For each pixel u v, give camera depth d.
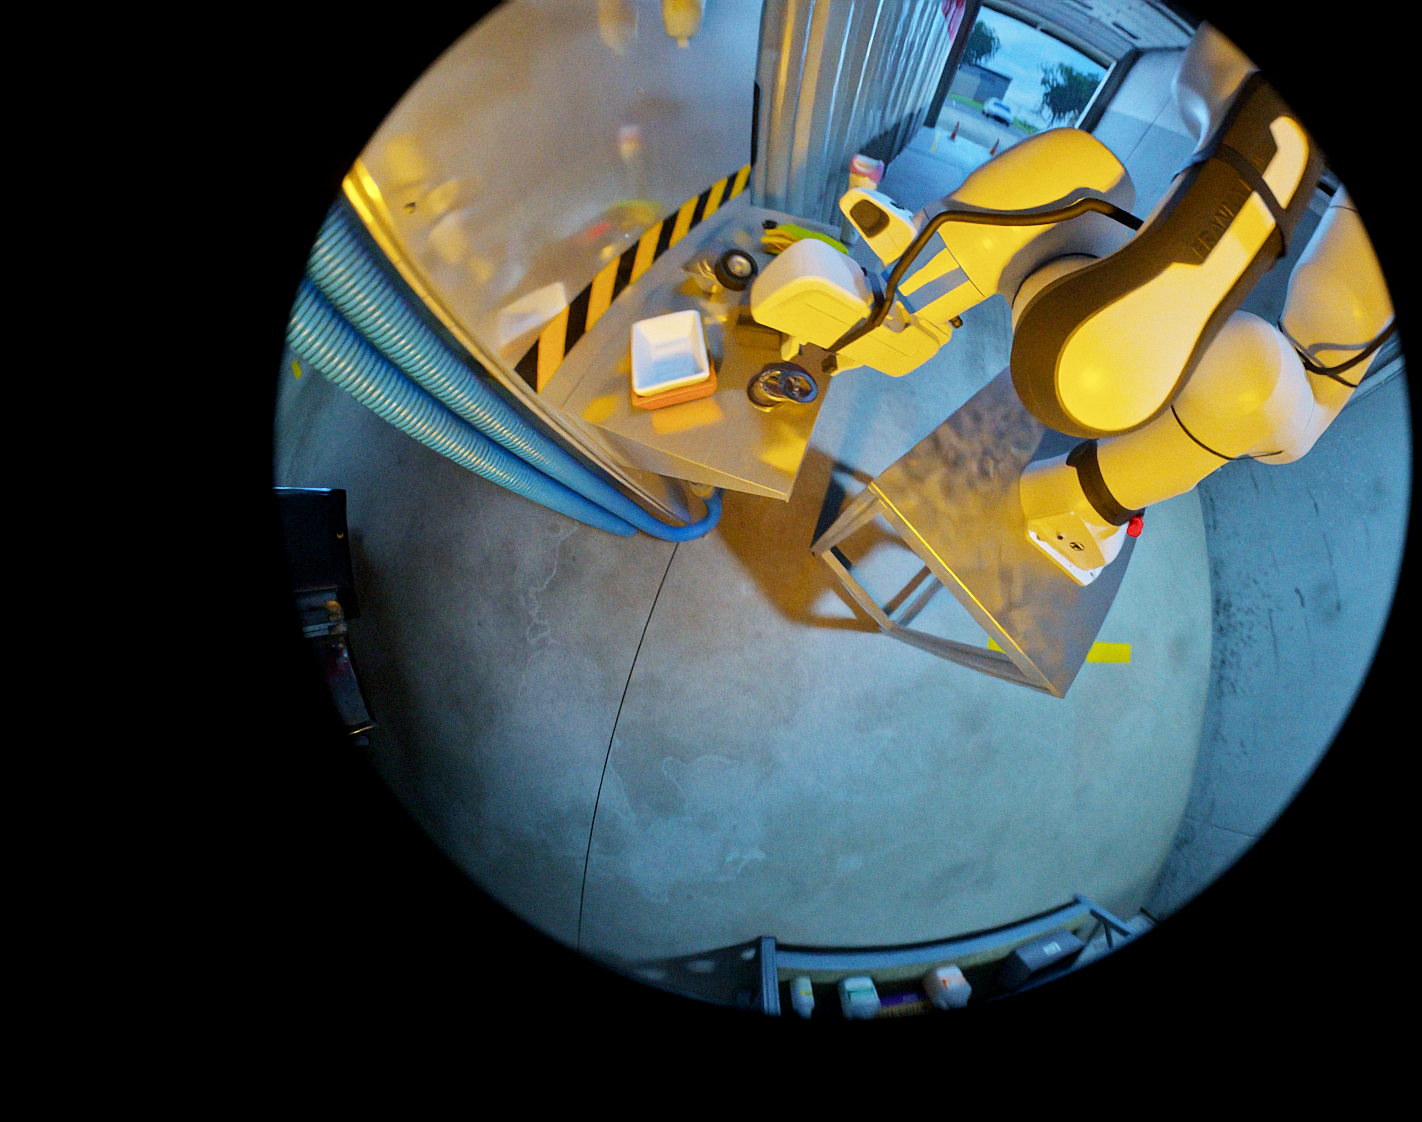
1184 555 1.615
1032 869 0.668
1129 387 0.113
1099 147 0.104
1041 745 0.987
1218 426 0.159
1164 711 1.103
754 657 0.996
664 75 0.196
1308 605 0.706
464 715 0.554
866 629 1.112
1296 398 0.101
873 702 0.999
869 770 0.879
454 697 0.568
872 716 0.975
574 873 0.384
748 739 0.863
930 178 3.278
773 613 1.074
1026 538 0.421
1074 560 0.411
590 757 0.684
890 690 1.028
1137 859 0.607
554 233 0.208
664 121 0.248
